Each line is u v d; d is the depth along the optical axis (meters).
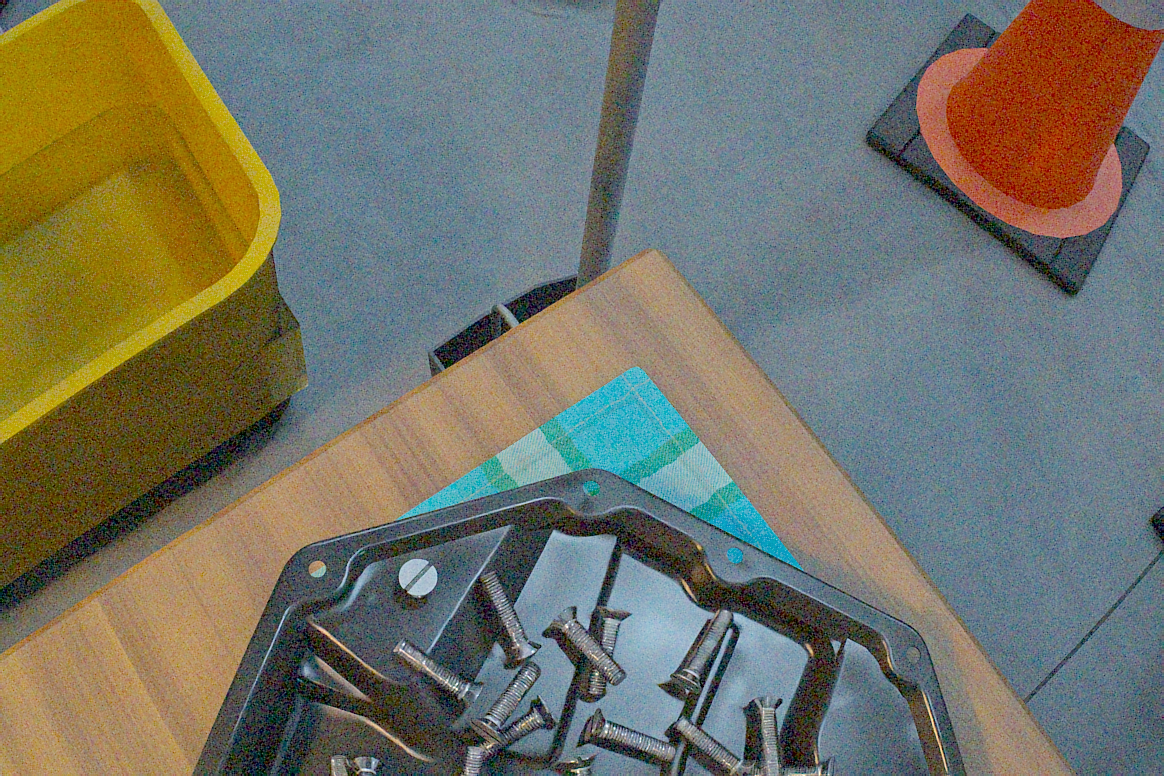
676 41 1.354
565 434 0.449
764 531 0.437
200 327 0.764
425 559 0.397
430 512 0.401
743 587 0.402
